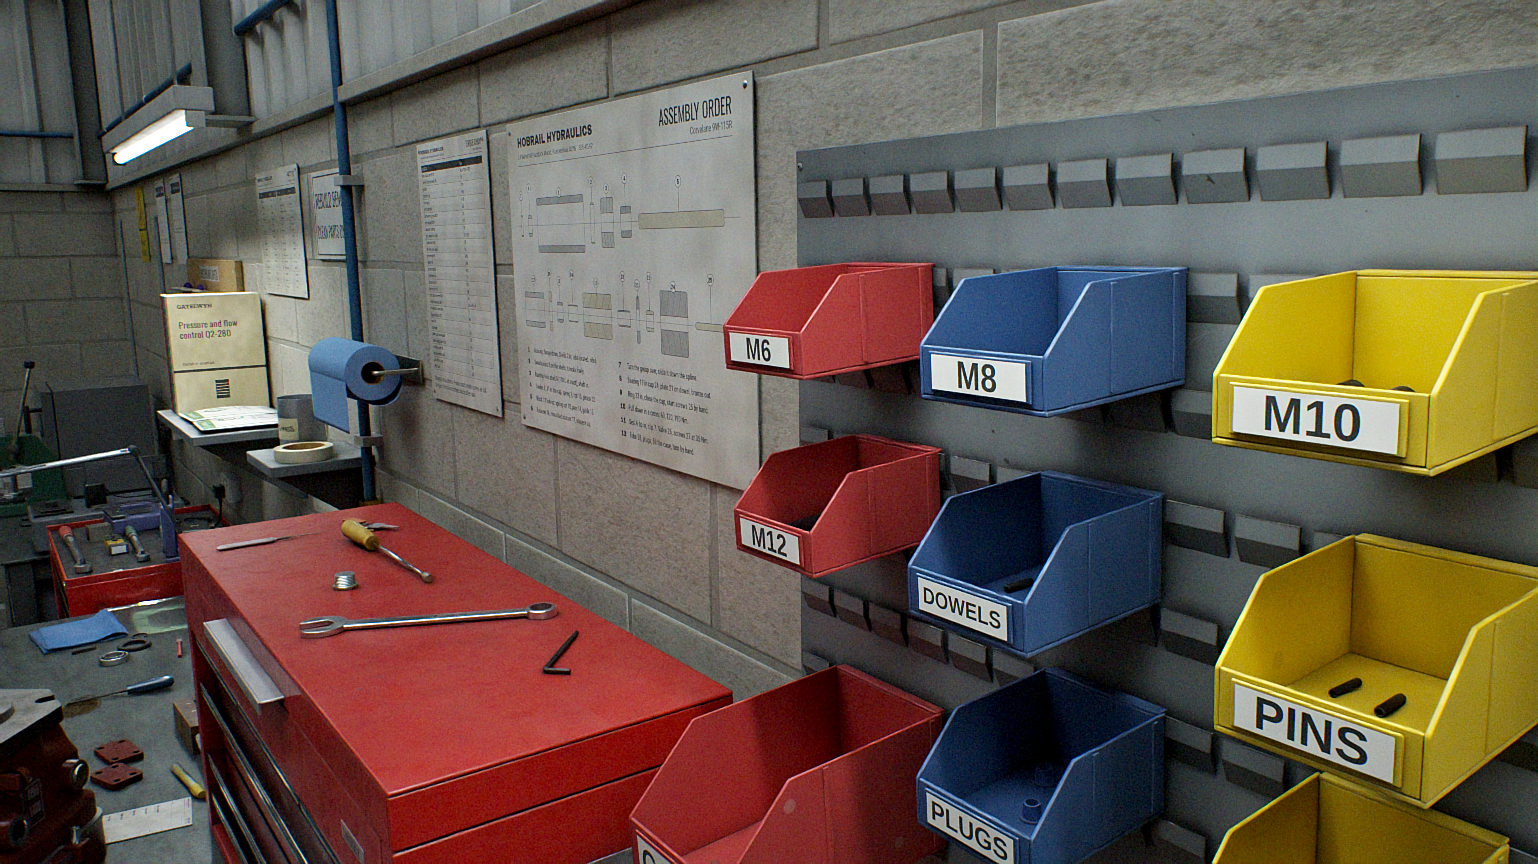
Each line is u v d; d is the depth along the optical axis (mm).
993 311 753
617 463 1400
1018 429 849
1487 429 505
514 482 1678
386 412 2155
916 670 975
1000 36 826
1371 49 616
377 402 1980
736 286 1133
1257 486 695
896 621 976
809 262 1032
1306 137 646
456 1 1602
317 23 2191
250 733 1554
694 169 1172
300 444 2255
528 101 1488
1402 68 604
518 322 1584
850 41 964
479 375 1727
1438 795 501
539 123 1458
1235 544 712
